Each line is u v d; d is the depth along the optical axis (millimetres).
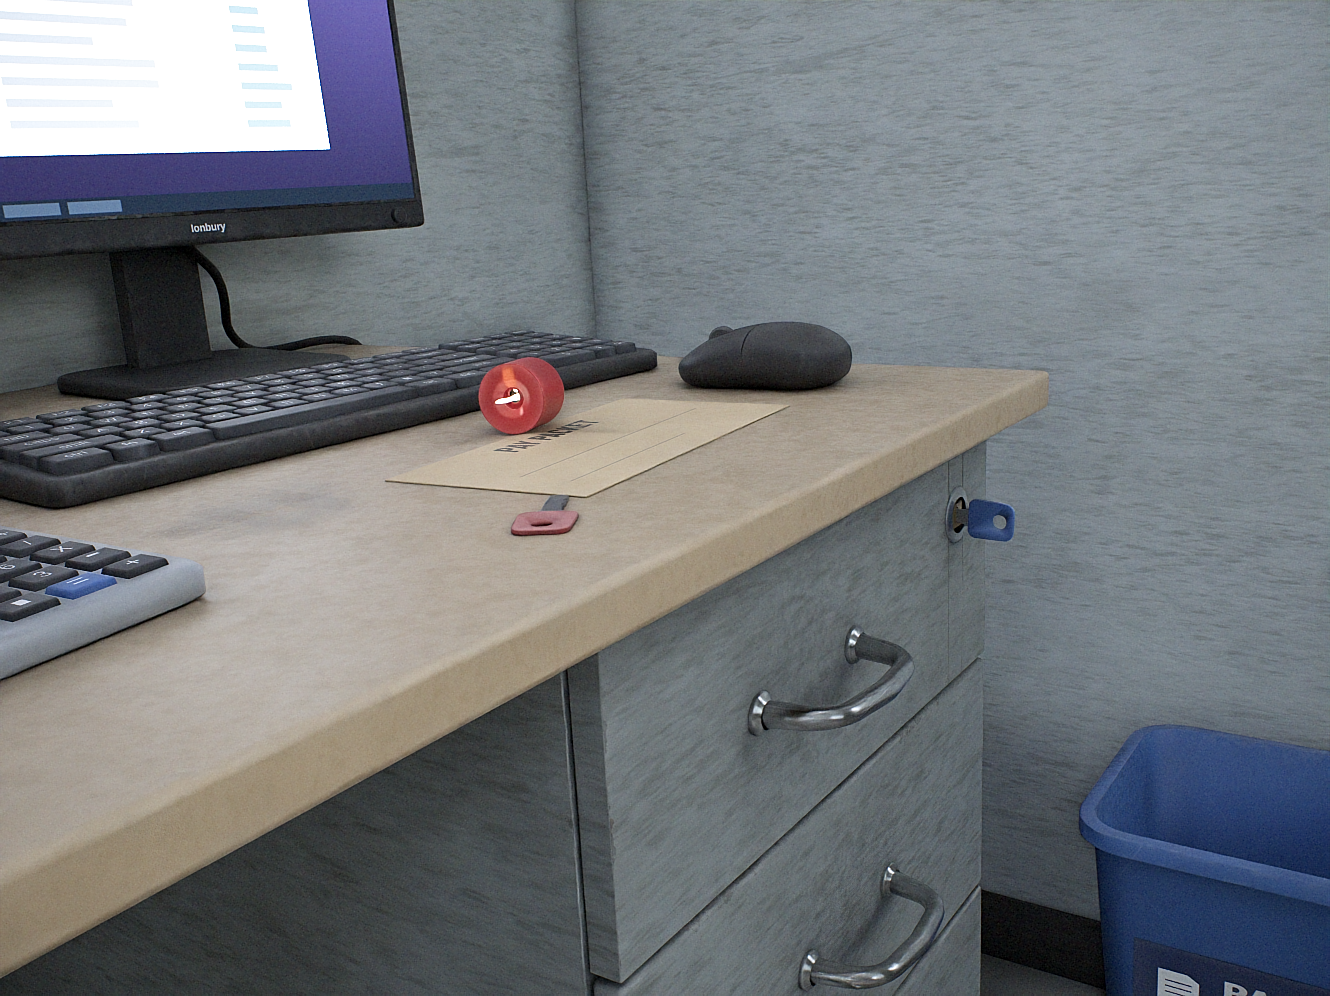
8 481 589
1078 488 1281
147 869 289
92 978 769
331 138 984
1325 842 1131
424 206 1310
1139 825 1168
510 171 1414
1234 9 1106
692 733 547
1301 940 956
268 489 590
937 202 1293
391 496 564
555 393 690
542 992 544
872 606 691
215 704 341
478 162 1370
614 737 498
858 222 1345
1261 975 982
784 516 527
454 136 1336
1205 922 995
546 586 426
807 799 647
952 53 1249
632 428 683
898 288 1338
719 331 807
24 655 370
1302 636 1196
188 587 424
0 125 800
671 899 545
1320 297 1121
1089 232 1217
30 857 267
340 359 951
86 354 1018
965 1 1231
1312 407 1145
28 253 818
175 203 891
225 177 918
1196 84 1136
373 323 1268
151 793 292
